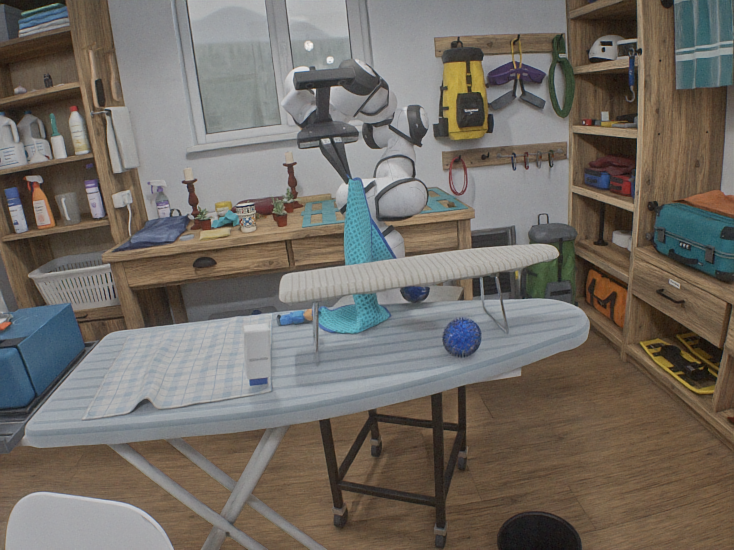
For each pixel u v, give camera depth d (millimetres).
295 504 1678
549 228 2520
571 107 2452
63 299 2271
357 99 1100
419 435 1991
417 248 2053
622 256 2405
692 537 1289
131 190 2362
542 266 2551
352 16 2374
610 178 2345
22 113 2293
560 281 2559
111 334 1044
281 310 2807
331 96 1097
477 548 1411
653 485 1531
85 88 1922
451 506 1595
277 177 2555
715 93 1906
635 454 1695
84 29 1921
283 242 1994
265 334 737
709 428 1732
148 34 2253
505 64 2418
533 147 2593
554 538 1205
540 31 2412
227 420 710
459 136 2361
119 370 867
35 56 2174
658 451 1686
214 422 709
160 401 747
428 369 778
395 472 1792
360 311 923
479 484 1679
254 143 2431
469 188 2666
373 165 2580
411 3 2320
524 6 2363
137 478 1860
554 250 860
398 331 923
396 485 1725
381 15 2329
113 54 2232
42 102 2193
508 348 814
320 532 1543
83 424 706
